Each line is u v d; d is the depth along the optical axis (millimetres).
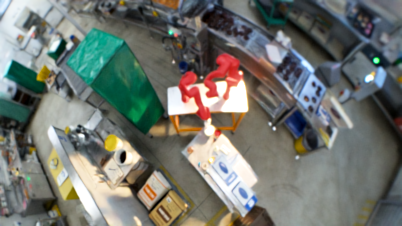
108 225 1500
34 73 3913
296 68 1059
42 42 4358
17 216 3244
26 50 4991
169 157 2684
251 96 2003
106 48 1205
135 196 2653
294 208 1630
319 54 1046
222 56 968
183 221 2533
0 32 3399
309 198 1475
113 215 1716
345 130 943
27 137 4764
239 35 1400
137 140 2977
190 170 2512
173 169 2646
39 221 3007
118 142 2009
